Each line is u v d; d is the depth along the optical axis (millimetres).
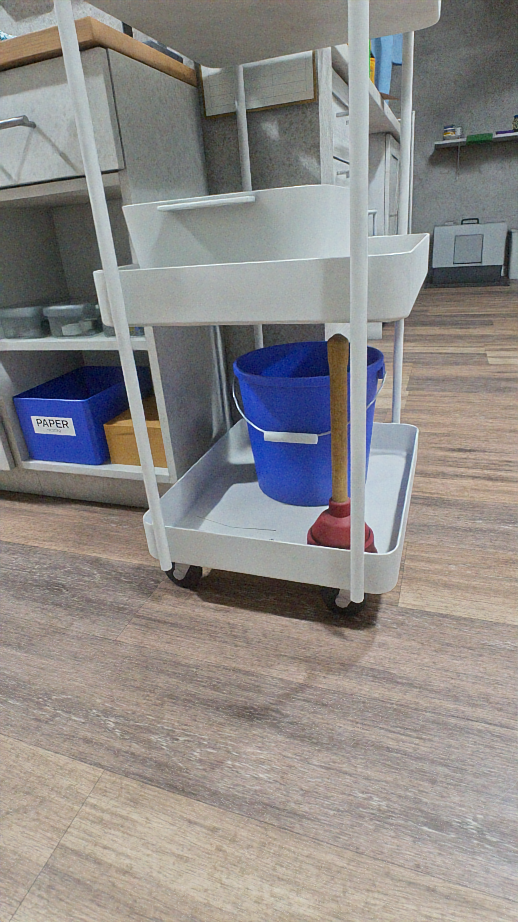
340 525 730
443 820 512
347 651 726
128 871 493
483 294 3514
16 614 856
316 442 839
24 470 1239
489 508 1036
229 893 469
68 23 507
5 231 1063
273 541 722
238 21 700
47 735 639
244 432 1201
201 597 859
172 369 973
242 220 605
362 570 673
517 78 3755
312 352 1038
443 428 1431
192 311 614
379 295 534
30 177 830
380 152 2165
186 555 792
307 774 568
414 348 2284
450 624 757
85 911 464
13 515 1172
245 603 836
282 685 682
